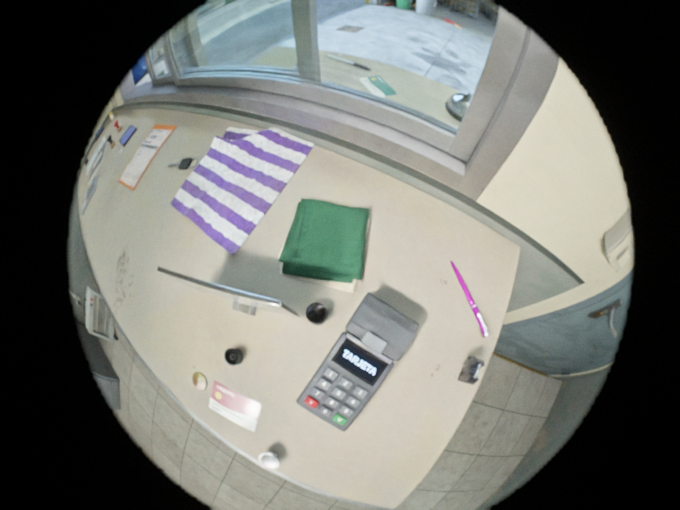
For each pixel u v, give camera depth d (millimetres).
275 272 388
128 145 512
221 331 356
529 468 698
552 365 928
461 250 403
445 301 376
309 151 456
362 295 379
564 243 321
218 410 312
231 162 438
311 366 345
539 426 1016
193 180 436
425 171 395
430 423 315
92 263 379
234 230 404
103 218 423
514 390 1148
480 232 414
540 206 303
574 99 119
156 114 547
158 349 336
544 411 1058
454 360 347
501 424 1076
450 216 422
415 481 276
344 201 427
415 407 325
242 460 1002
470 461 1001
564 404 910
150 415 1004
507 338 909
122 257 389
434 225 416
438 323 366
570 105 134
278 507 866
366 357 310
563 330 565
